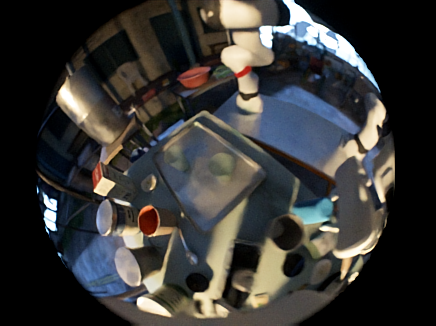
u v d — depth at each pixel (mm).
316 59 1029
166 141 458
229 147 368
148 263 183
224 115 655
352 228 67
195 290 172
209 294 171
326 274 108
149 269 174
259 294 149
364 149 227
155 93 1789
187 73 1053
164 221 233
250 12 82
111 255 852
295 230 170
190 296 171
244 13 87
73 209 1475
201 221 276
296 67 2437
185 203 308
